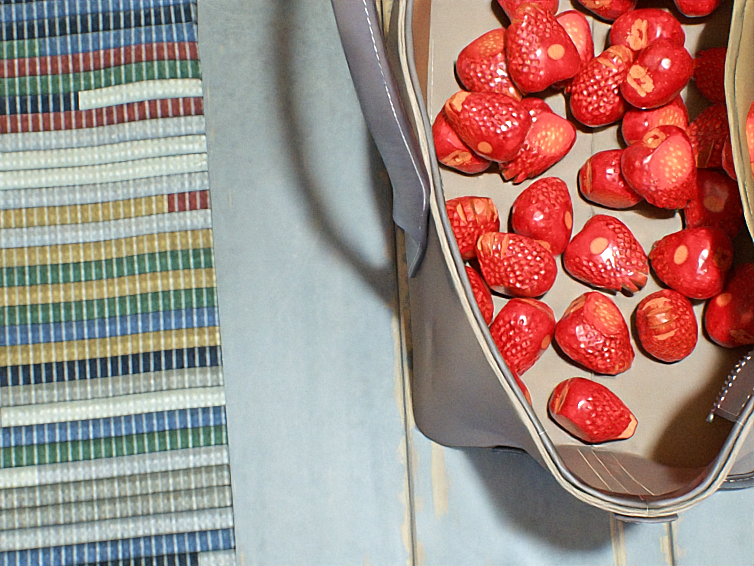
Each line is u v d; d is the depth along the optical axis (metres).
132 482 0.997
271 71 1.057
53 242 1.029
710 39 1.060
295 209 1.039
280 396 1.015
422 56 1.014
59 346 1.016
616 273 1.001
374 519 1.000
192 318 1.014
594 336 0.985
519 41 0.997
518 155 1.018
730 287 0.998
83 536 0.992
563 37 1.000
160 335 1.012
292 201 1.040
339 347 1.021
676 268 0.994
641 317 0.992
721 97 1.026
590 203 1.038
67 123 1.044
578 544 0.998
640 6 1.064
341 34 0.673
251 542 0.998
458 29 1.061
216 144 1.048
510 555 0.996
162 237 1.024
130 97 1.041
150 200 1.030
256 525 1.000
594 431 0.978
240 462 1.007
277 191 1.041
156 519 0.991
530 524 1.000
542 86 1.000
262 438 1.010
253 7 1.066
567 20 1.030
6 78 1.049
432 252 0.821
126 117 1.040
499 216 1.036
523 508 1.002
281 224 1.037
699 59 1.037
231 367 1.019
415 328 0.947
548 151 1.018
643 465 0.957
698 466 1.005
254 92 1.054
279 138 1.048
